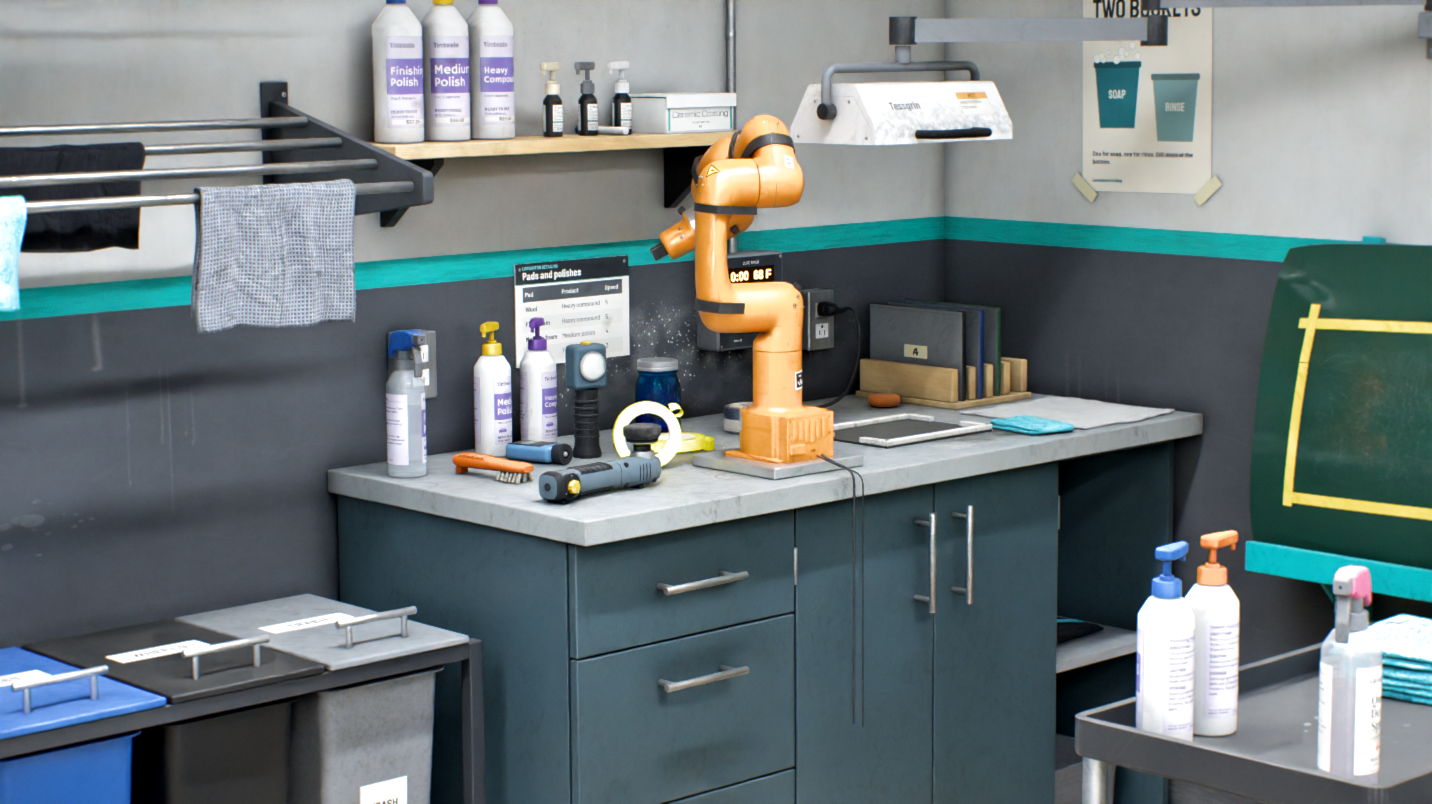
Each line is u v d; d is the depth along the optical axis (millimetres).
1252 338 4693
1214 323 4751
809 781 4196
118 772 3531
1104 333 4939
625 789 3918
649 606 3915
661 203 4679
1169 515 4831
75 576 3931
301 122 4003
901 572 4301
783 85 4861
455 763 4070
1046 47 4972
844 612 4214
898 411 4835
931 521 4279
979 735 4481
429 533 4058
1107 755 2847
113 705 3475
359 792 3822
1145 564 4876
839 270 5014
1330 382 4417
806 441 4162
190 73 3983
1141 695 2855
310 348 4185
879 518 4250
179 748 3594
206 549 4087
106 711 3453
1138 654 2857
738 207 4109
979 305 4957
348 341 4235
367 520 4177
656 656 3935
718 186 4094
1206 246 4747
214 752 3635
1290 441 4470
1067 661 4682
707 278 4118
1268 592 4724
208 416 4066
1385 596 4544
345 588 4242
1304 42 4550
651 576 3912
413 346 4104
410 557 4101
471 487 4052
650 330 4690
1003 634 4499
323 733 3774
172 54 3958
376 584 4177
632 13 4587
